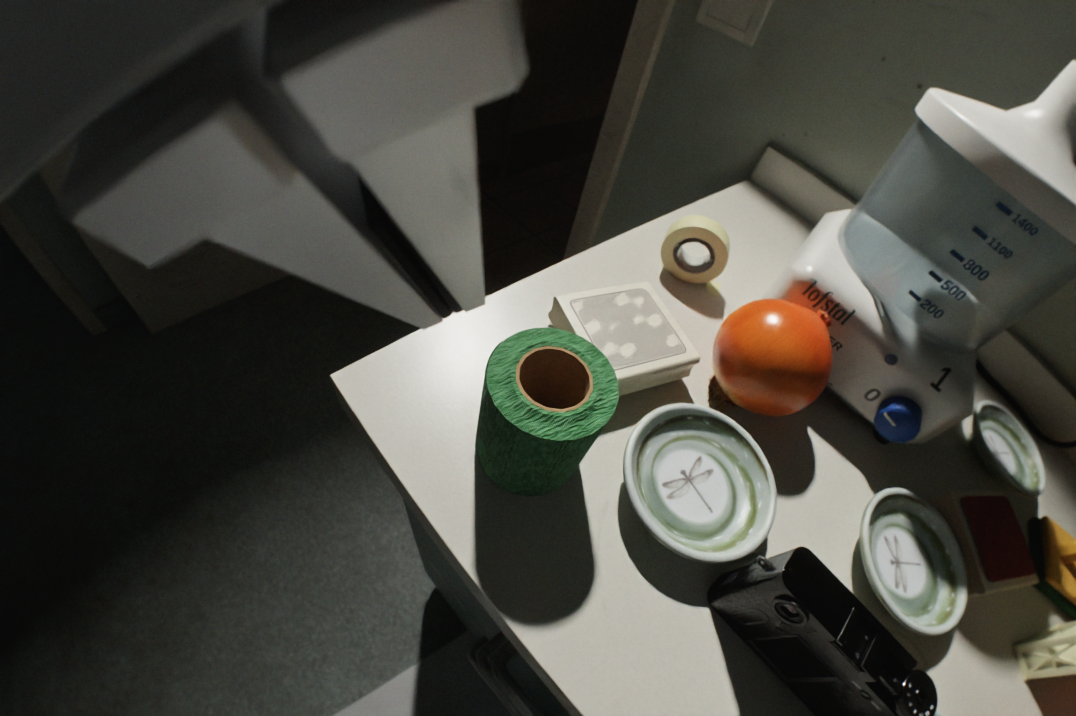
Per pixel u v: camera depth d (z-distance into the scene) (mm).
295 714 784
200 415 1132
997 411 314
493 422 190
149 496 979
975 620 219
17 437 972
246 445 1110
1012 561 219
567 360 203
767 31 404
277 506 1036
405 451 240
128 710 703
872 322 252
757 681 192
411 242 58
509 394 183
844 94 381
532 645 193
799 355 233
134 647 779
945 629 193
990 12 244
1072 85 141
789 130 447
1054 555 233
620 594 212
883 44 327
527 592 207
